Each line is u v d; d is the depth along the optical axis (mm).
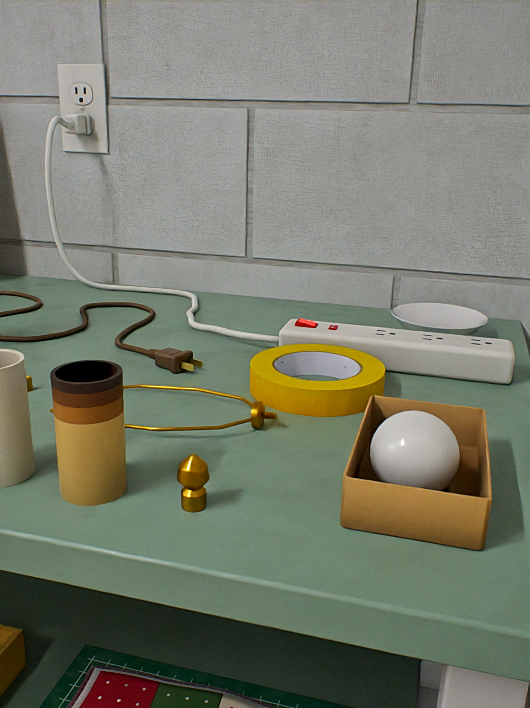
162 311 867
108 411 419
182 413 571
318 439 531
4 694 939
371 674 988
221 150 908
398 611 350
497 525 423
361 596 357
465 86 807
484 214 845
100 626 1068
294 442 525
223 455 502
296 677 980
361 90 839
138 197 960
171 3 868
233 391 620
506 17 775
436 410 516
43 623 1071
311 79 851
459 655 348
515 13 771
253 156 903
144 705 915
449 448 421
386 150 853
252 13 846
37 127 968
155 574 384
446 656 350
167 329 794
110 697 926
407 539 407
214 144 908
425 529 401
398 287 905
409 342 663
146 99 918
